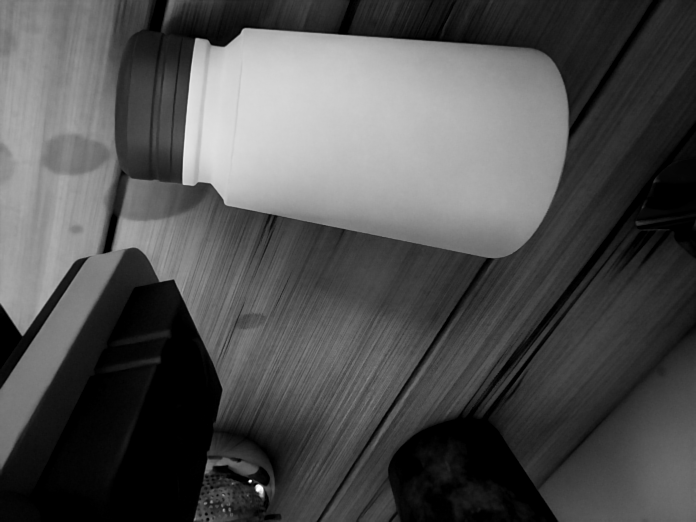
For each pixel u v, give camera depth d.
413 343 0.275
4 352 0.080
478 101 0.146
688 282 0.296
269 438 0.295
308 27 0.175
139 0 0.161
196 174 0.152
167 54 0.141
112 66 0.170
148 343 0.061
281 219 0.215
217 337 0.244
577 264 0.268
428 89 0.145
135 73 0.138
